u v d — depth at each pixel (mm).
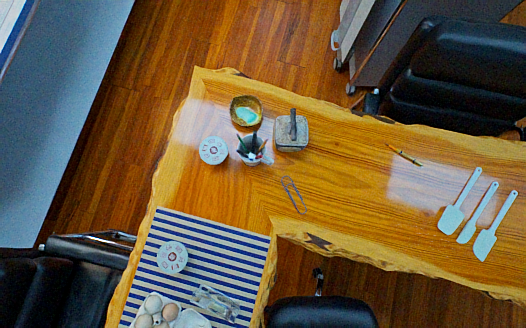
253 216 960
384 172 992
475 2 1121
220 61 1898
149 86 1861
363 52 1564
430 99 1085
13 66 1631
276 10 1972
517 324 1625
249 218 959
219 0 1982
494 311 1635
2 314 913
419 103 1137
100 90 1853
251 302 910
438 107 1132
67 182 1743
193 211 961
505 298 927
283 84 1872
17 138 1555
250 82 1047
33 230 1469
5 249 974
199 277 922
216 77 1049
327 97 1859
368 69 1596
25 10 1057
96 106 1833
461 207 973
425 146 1010
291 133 888
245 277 924
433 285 1657
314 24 1955
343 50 1578
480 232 954
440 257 942
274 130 949
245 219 958
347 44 1508
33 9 1098
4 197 1498
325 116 1026
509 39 863
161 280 920
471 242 952
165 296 911
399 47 1399
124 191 1736
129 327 840
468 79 960
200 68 1055
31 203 1493
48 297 1050
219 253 936
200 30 1938
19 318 982
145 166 1765
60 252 1008
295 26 1951
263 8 1974
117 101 1840
